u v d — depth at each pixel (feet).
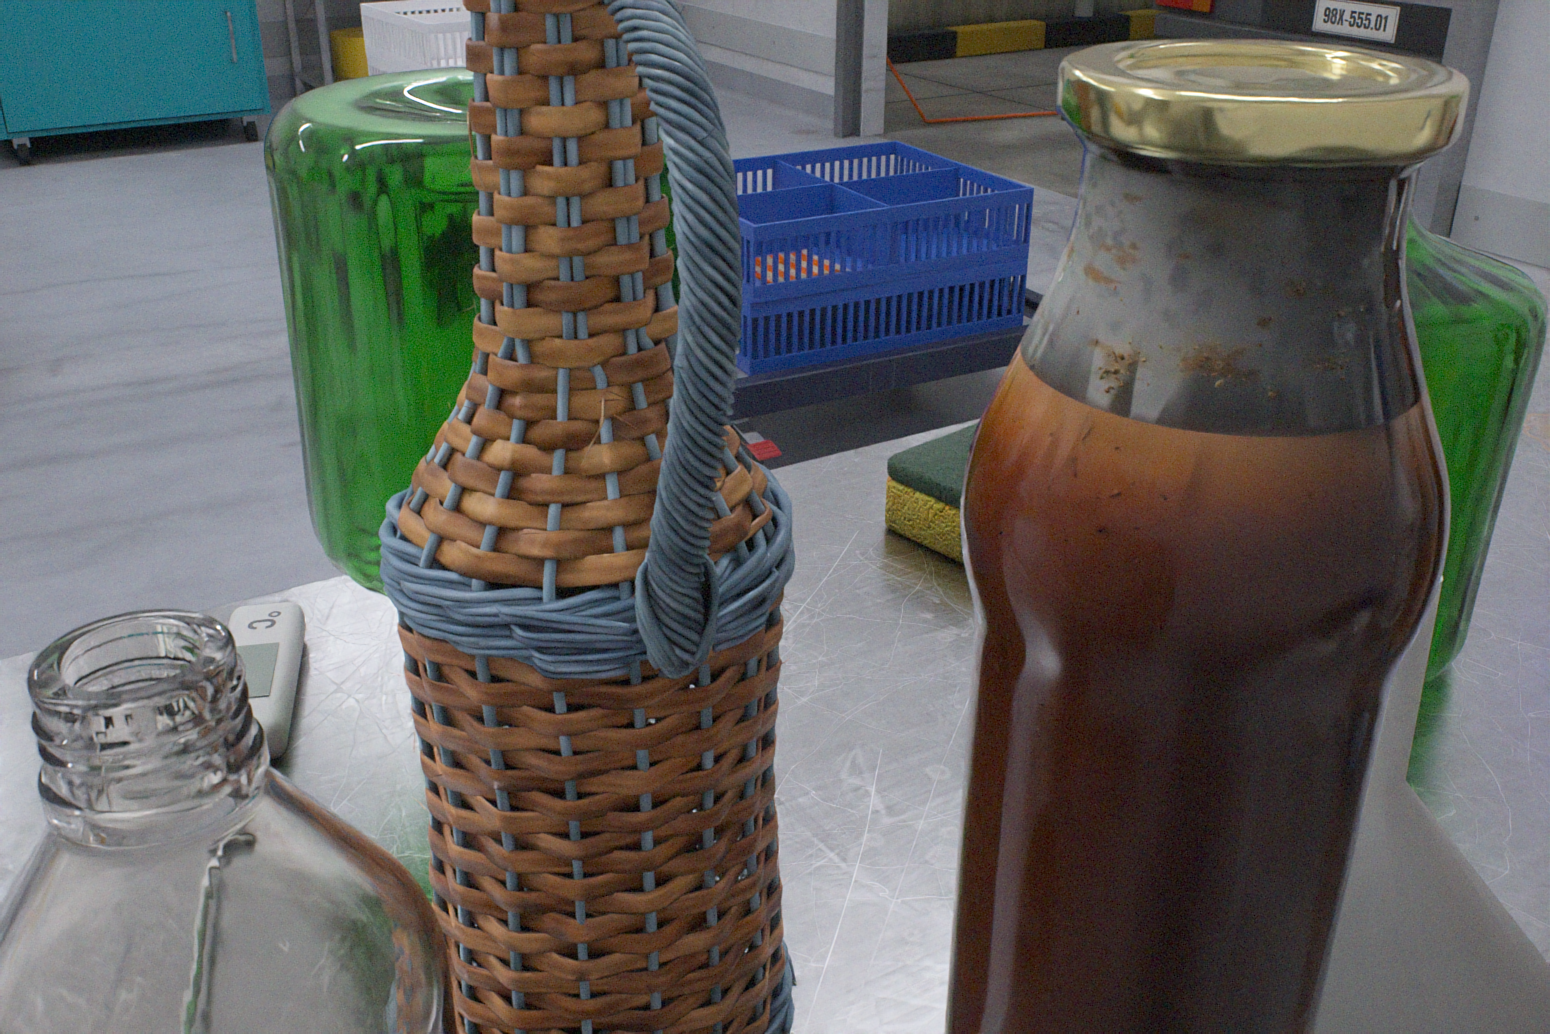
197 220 14.373
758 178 16.028
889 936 1.321
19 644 7.204
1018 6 24.156
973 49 23.558
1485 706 1.659
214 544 8.171
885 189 9.551
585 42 0.856
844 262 8.682
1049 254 13.403
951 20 23.603
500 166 0.885
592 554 0.930
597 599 0.925
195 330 11.427
